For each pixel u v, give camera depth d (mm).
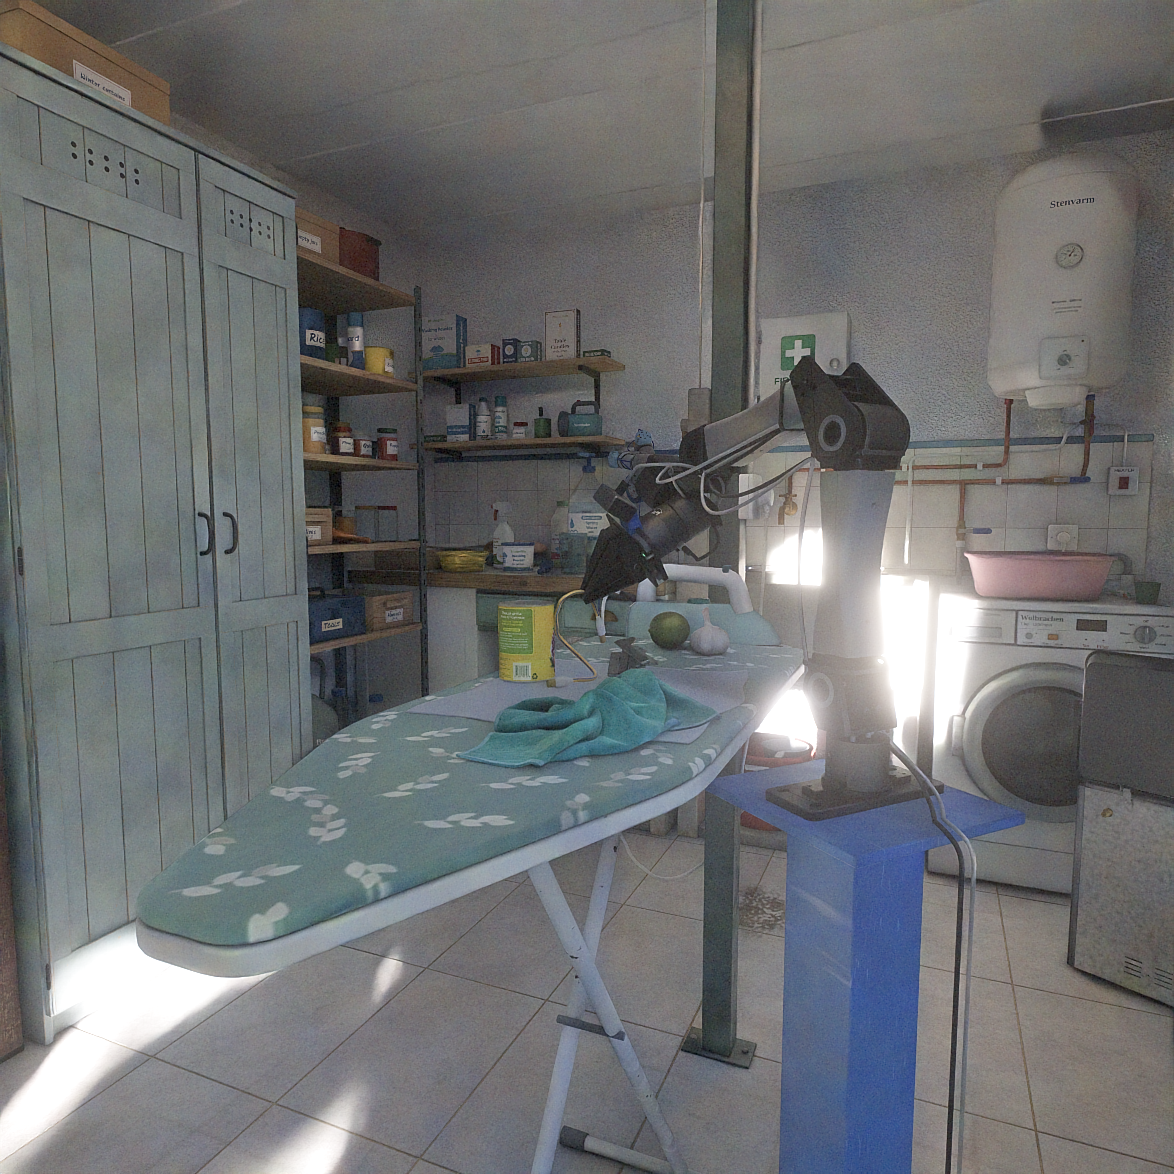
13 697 1639
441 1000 1861
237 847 538
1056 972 1975
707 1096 1554
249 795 2160
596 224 3336
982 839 2425
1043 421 2760
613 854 1126
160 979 1945
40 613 1630
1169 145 2557
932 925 2200
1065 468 2736
